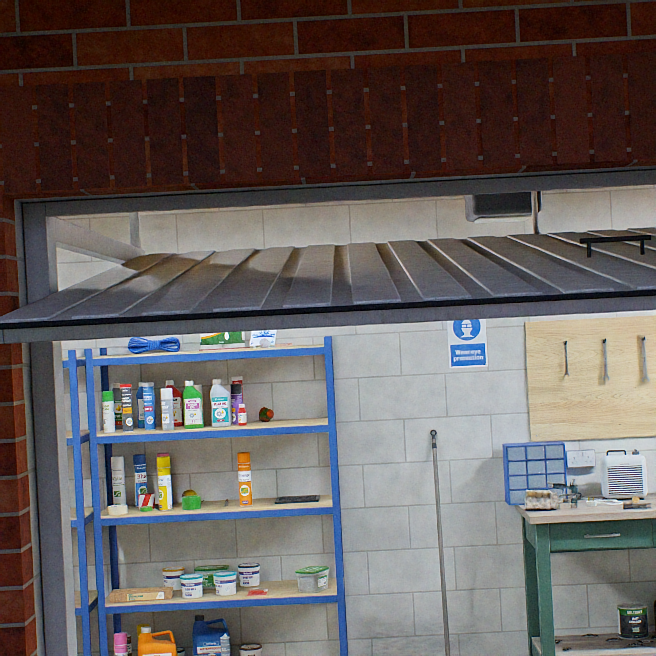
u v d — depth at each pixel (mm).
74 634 3305
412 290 2824
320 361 7770
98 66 3052
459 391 7762
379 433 7768
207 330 2573
